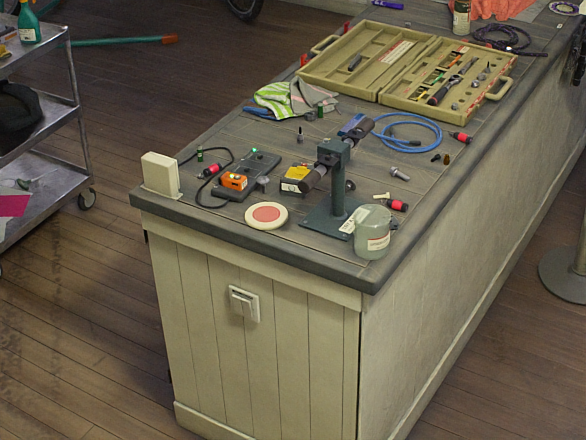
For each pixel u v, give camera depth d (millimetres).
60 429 2698
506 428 2647
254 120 2439
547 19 2947
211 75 4549
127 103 4346
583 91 3559
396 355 2318
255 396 2403
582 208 3536
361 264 1934
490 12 2979
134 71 4623
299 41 4838
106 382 2859
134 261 3358
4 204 3423
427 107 2400
